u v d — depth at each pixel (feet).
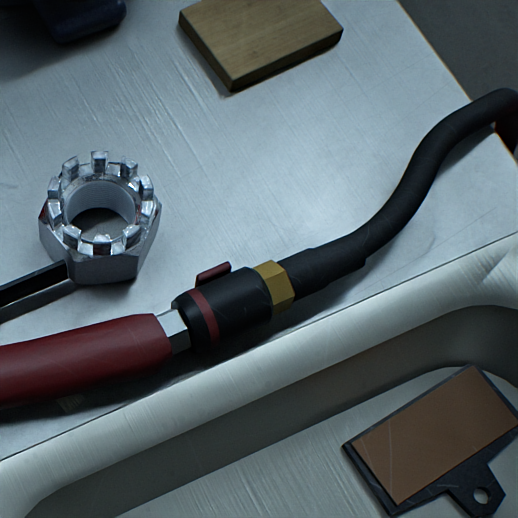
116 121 1.431
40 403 1.272
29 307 1.322
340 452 1.231
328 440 1.236
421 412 1.234
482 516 1.200
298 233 1.361
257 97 1.446
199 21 1.461
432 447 1.217
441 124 1.342
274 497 1.211
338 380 1.213
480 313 1.232
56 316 1.317
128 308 1.321
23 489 1.129
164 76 1.460
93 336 1.223
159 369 1.241
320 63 1.468
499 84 5.049
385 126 1.426
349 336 1.196
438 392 1.244
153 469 1.178
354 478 1.219
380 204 1.378
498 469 1.222
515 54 5.120
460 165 1.401
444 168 1.399
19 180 1.395
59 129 1.427
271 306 1.243
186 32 1.484
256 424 1.200
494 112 1.373
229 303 1.228
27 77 1.461
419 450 1.216
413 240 1.356
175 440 1.165
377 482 1.205
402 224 1.293
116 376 1.225
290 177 1.395
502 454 1.229
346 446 1.222
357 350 1.195
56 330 1.309
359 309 1.209
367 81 1.456
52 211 1.248
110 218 1.372
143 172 1.399
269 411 1.198
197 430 1.169
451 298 1.214
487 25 5.191
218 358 1.293
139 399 1.170
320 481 1.218
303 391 1.203
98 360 1.213
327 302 1.322
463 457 1.212
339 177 1.394
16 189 1.390
